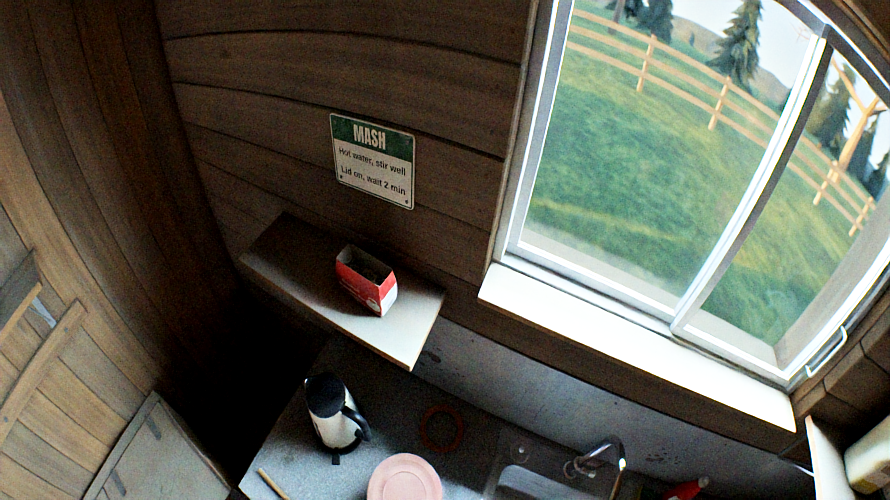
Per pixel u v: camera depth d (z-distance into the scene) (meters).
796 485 0.533
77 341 0.647
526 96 0.505
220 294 1.355
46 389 0.512
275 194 0.886
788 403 0.480
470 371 0.920
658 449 0.750
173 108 0.873
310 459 0.876
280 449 0.880
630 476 0.864
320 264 0.781
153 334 1.001
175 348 1.130
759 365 0.526
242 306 1.527
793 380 0.479
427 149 0.572
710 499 0.761
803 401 0.434
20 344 0.416
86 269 0.665
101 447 0.745
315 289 0.731
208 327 1.315
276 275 0.747
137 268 0.882
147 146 0.814
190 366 1.233
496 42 0.414
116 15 0.536
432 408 1.005
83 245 0.642
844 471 0.282
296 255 0.794
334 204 0.778
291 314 1.354
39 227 0.468
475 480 0.880
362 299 0.699
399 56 0.490
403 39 0.474
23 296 0.354
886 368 0.219
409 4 0.430
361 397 1.029
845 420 0.340
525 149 0.560
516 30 0.392
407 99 0.532
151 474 0.776
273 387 1.901
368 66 0.524
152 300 0.975
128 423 0.891
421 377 1.084
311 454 0.887
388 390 1.054
